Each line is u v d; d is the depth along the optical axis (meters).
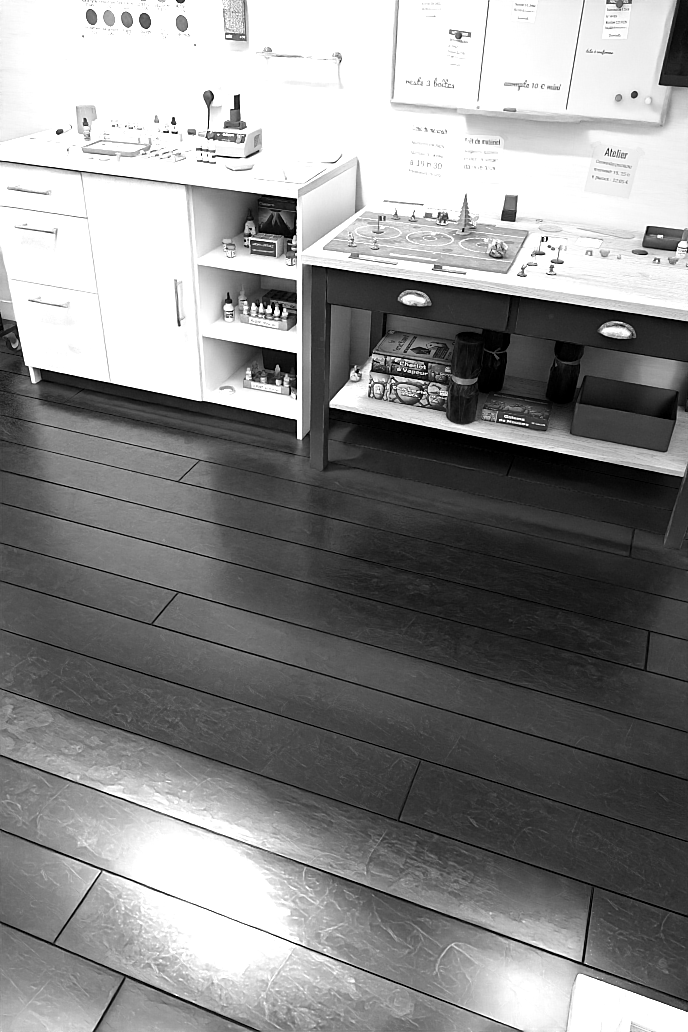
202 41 2.991
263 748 1.933
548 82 2.673
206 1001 1.471
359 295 2.538
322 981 1.506
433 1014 1.465
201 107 3.120
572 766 1.918
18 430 3.115
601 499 2.849
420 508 2.770
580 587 2.454
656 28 2.500
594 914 1.626
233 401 3.146
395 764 1.907
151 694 2.059
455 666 2.171
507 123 2.788
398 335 3.061
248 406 3.125
